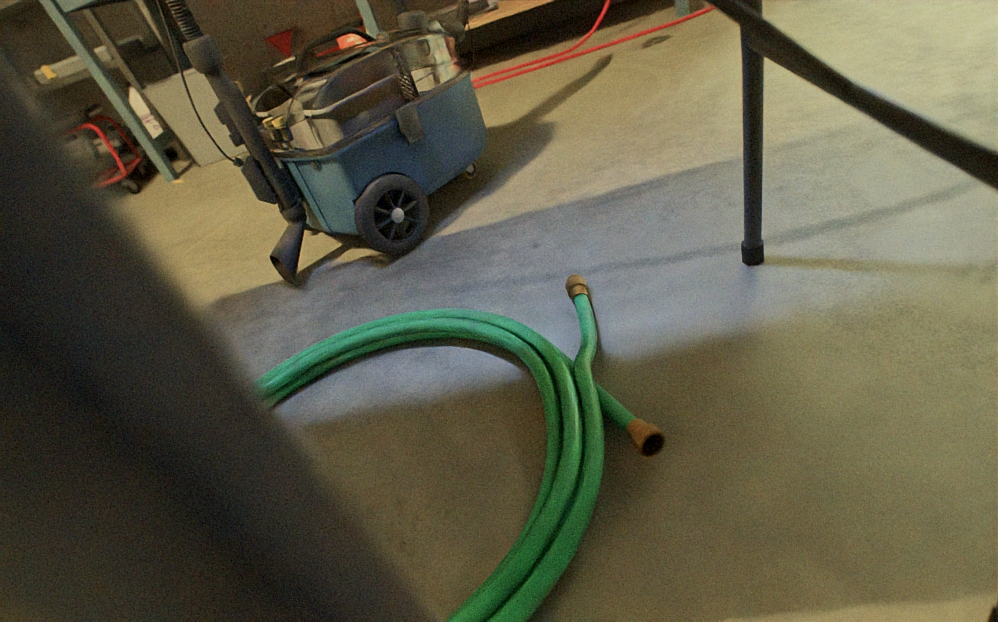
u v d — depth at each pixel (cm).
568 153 135.1
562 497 54.6
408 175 115.7
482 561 56.3
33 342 9.8
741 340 69.5
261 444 11.2
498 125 169.9
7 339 9.4
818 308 69.7
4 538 8.7
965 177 81.5
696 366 68.3
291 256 117.9
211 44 99.7
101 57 257.4
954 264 68.6
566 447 59.2
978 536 44.7
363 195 109.0
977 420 52.2
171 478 11.9
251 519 12.8
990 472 48.3
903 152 91.6
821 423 56.9
